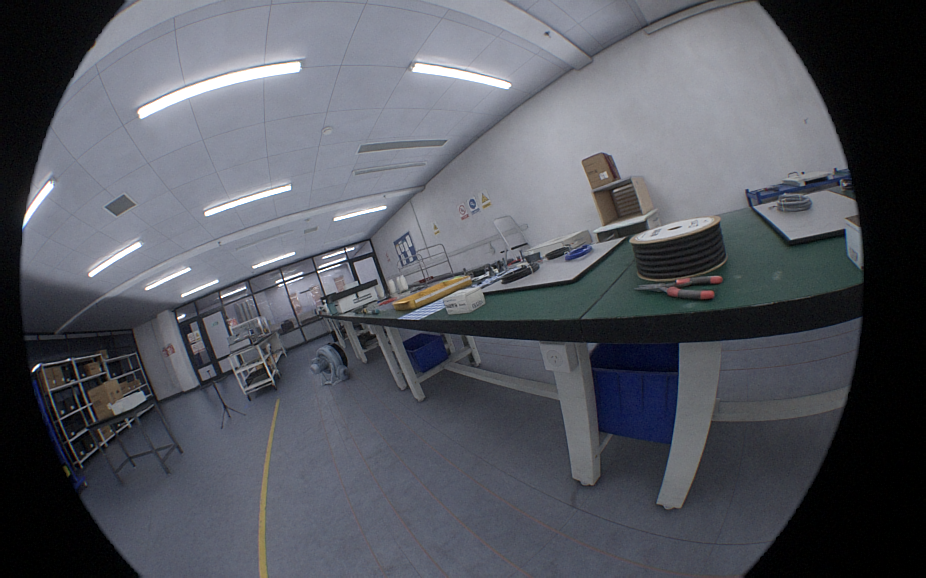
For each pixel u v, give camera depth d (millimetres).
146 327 4546
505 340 2559
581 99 2276
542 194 3289
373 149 3080
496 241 4326
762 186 937
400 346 1847
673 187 1850
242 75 991
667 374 476
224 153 1679
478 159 3982
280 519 786
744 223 362
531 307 553
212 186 2009
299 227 4848
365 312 1856
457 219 4961
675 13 744
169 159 1206
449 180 4747
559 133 2717
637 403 577
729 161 1194
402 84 1962
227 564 350
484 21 1327
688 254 304
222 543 482
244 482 1098
